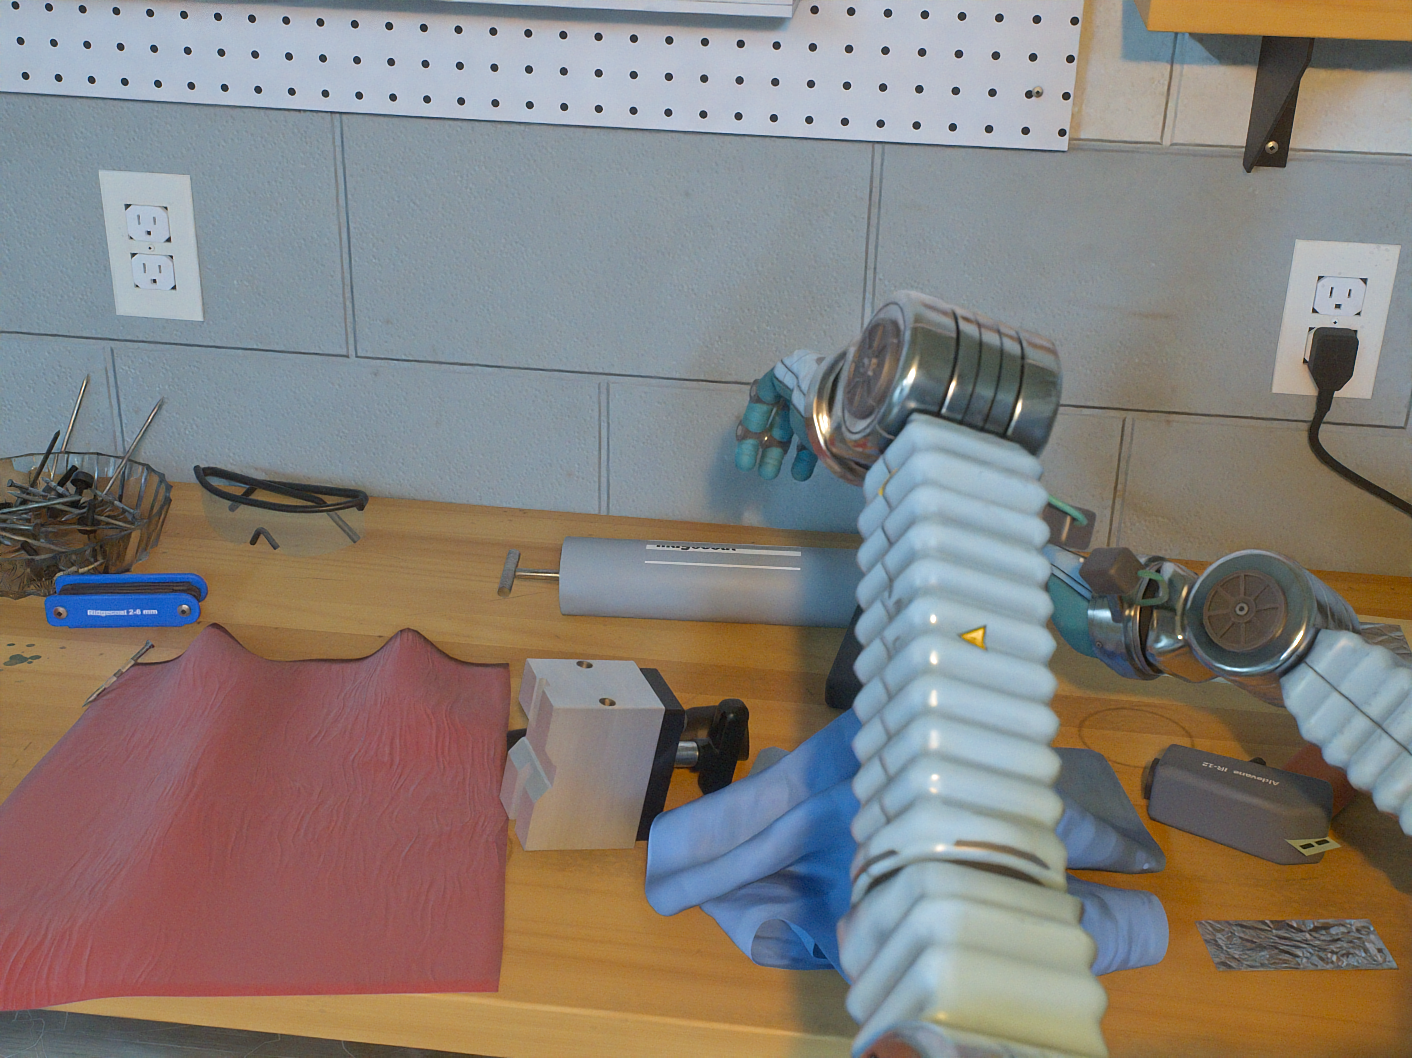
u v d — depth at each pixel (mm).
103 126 1411
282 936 994
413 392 1472
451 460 1493
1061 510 781
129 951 974
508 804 1080
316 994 953
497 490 1499
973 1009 540
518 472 1489
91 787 1118
